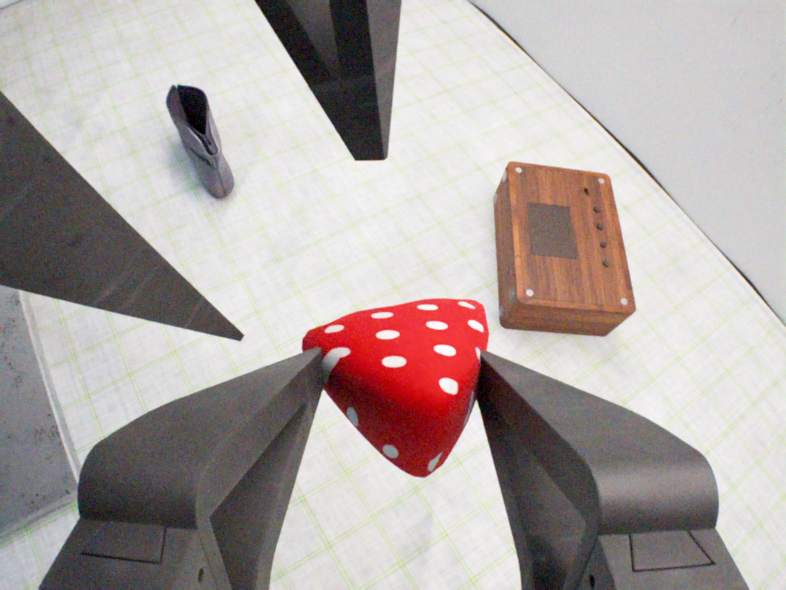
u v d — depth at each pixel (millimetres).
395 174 469
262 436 94
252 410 91
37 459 309
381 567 317
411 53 555
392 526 329
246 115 486
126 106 479
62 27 531
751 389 402
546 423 87
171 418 84
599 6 461
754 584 328
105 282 62
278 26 105
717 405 393
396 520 331
